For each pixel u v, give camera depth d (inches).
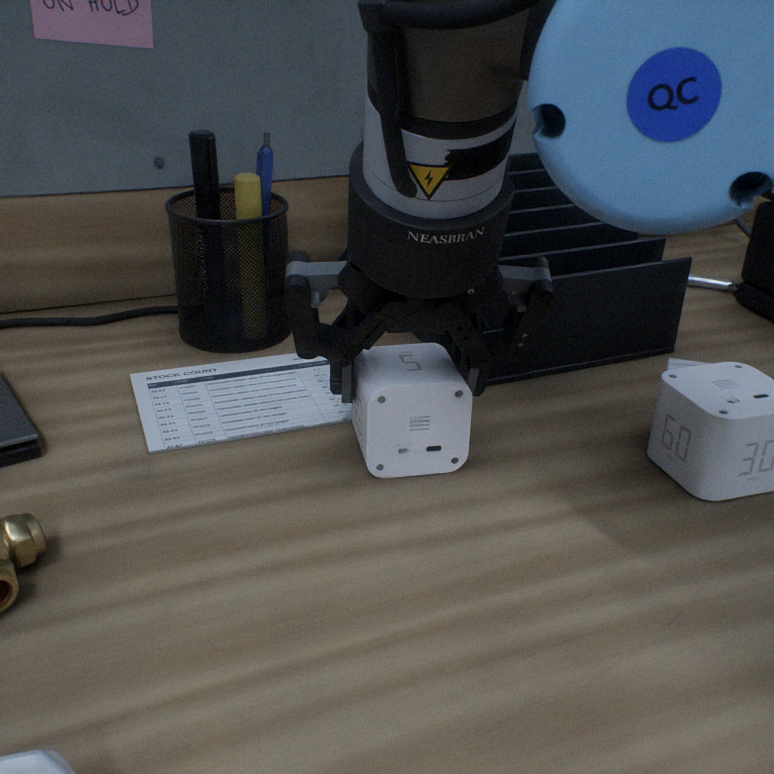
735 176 7.43
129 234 27.84
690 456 19.55
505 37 12.10
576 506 19.28
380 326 18.04
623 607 16.51
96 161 26.54
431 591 16.70
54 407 22.50
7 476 19.77
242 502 19.06
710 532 18.65
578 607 16.46
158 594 16.47
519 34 11.99
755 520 19.09
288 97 27.93
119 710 14.17
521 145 32.01
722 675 15.18
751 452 19.20
